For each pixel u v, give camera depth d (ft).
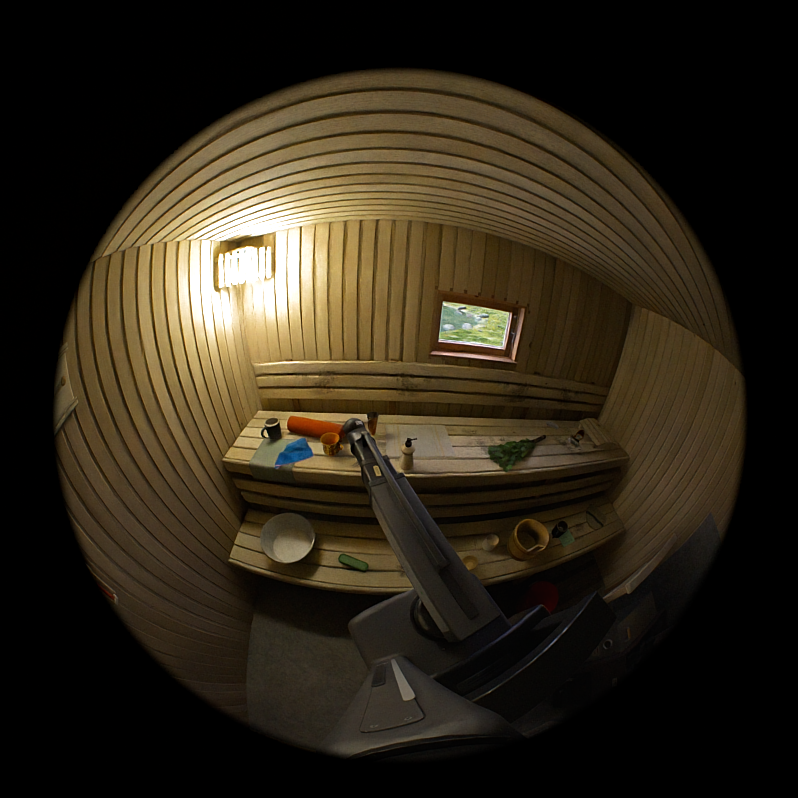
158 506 1.570
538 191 1.000
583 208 0.891
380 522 1.654
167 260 1.231
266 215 1.877
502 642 0.928
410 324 4.042
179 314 1.923
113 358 0.822
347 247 3.181
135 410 1.321
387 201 2.044
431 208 2.233
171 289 1.566
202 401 2.806
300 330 3.992
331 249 3.179
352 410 5.037
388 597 3.692
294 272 3.342
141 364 1.359
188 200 0.549
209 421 3.017
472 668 0.771
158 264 1.094
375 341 4.207
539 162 0.550
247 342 4.018
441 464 3.757
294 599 3.713
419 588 1.138
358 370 4.368
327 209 2.193
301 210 2.040
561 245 2.251
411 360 4.441
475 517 6.186
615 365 4.377
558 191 0.853
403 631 1.111
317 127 0.389
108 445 0.800
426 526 1.428
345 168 1.080
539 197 1.112
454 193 1.604
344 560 3.377
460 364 4.500
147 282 1.039
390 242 3.171
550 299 3.656
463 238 3.105
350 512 4.059
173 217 0.631
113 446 0.891
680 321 1.501
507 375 4.479
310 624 3.245
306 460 3.616
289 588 3.932
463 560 3.516
